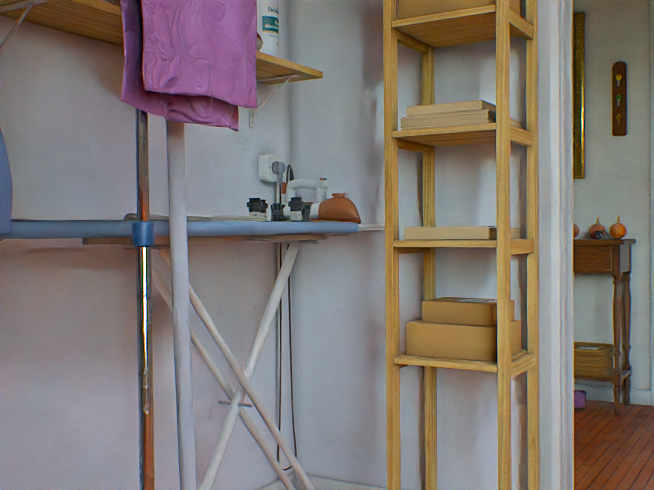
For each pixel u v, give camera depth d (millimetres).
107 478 1893
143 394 1294
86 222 1409
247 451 2372
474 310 1998
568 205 2150
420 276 2341
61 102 1773
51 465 1752
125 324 1942
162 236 1518
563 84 2121
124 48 1126
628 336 3805
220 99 1271
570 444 2163
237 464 2330
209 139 2216
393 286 2038
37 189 1718
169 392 2078
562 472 2140
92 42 1850
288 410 2562
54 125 1756
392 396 2042
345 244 2469
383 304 2406
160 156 2047
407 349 2067
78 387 1817
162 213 2054
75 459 1809
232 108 1344
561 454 2140
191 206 2152
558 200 2119
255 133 2403
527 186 2094
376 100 2402
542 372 2146
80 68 1819
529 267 2097
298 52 2541
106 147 1888
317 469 2541
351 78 2444
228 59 1288
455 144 2214
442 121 1964
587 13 3919
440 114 1967
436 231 1981
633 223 3832
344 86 2457
